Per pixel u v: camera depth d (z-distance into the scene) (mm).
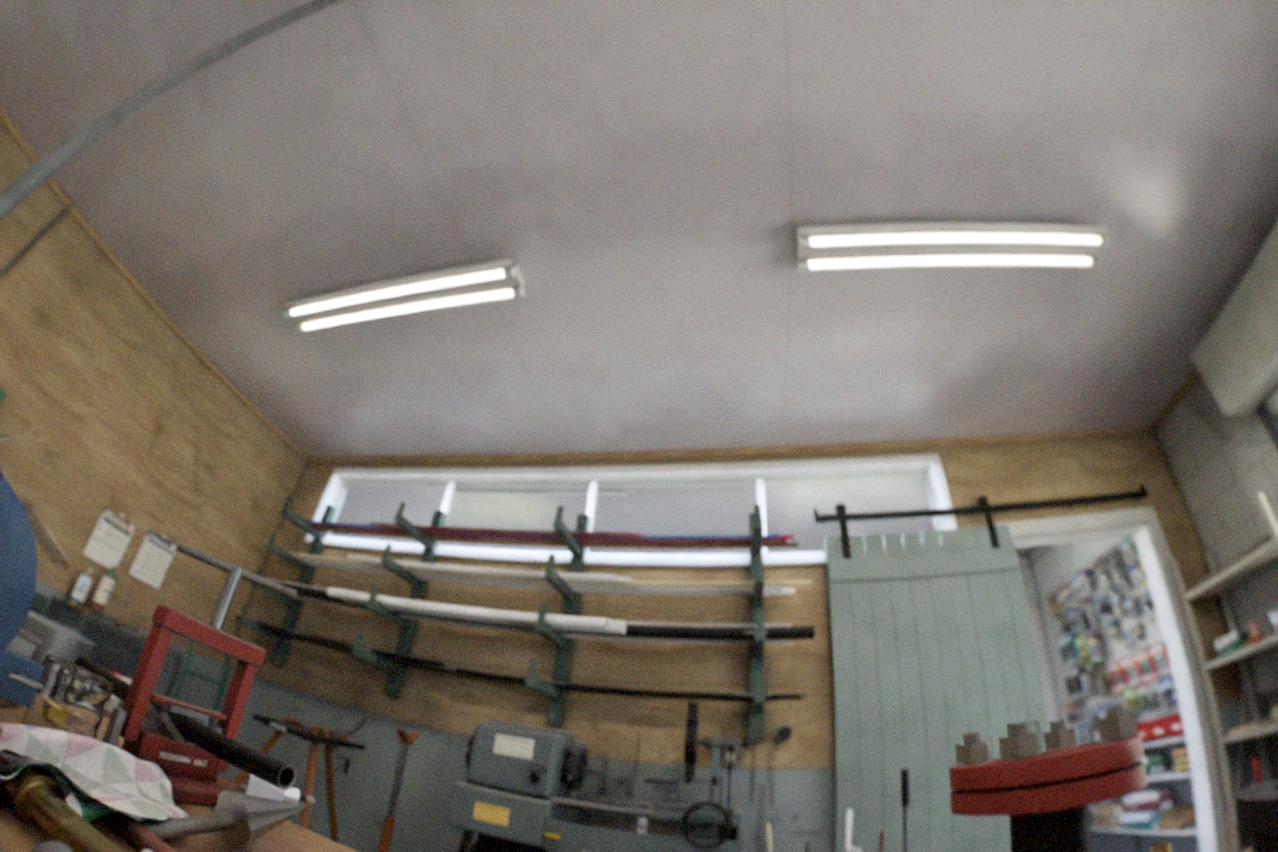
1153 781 1658
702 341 2200
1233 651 1215
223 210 1832
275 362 2677
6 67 1139
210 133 1531
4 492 258
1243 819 147
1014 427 2356
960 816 1435
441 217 1827
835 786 1676
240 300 2284
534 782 1522
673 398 2534
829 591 2174
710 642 2091
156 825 248
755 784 1794
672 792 1654
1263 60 683
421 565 2486
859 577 2161
